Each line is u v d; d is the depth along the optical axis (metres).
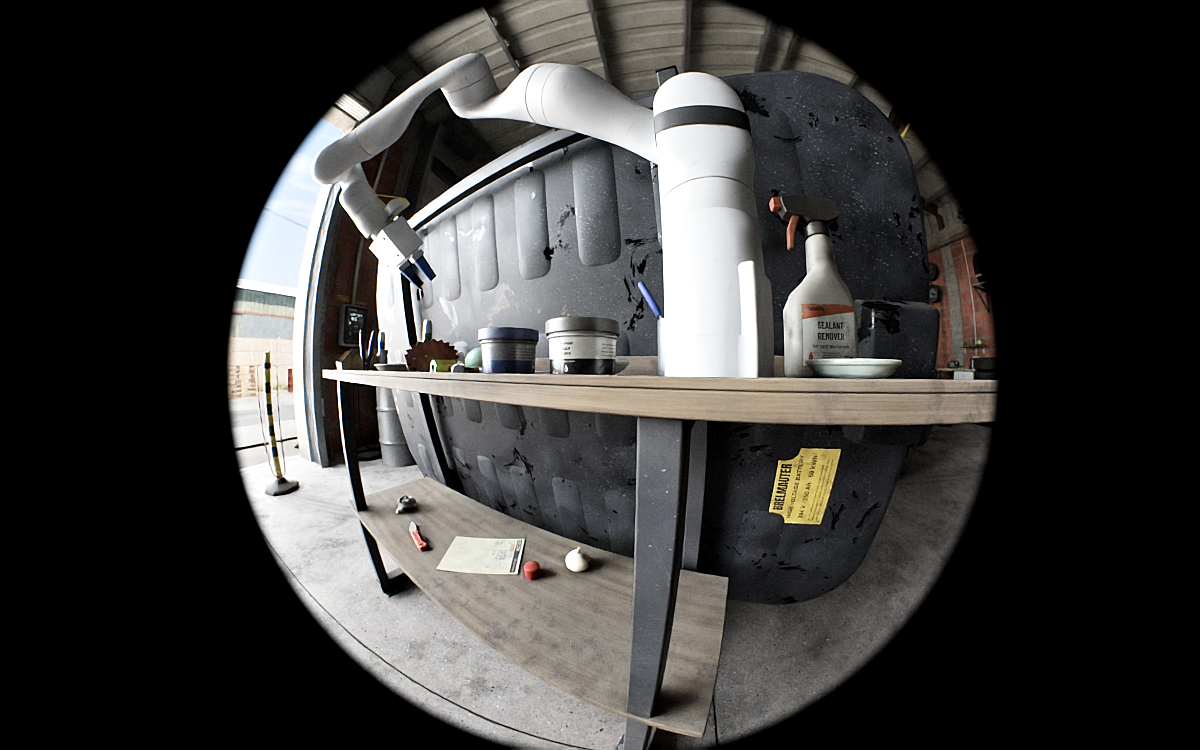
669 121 0.185
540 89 0.230
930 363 0.275
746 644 0.556
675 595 0.220
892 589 0.548
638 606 0.211
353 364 0.633
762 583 0.553
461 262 0.718
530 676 0.477
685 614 0.411
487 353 0.319
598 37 1.802
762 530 0.522
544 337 0.643
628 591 0.487
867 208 0.310
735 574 0.577
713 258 0.182
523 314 0.658
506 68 2.128
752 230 0.183
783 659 0.464
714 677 0.263
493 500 0.934
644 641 0.208
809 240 0.285
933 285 3.478
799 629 0.556
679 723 0.191
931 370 0.276
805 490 0.467
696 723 0.187
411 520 0.665
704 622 0.385
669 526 0.198
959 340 2.992
